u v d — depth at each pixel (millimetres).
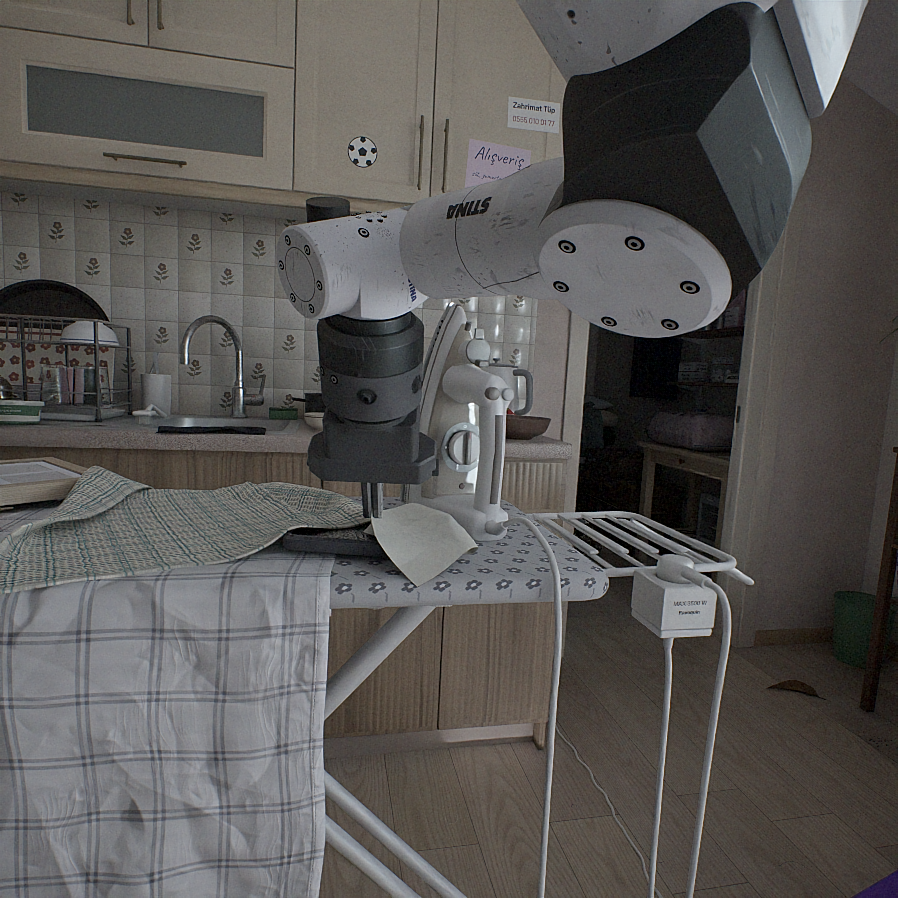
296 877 528
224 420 1801
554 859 1310
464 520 672
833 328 2365
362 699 1550
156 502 766
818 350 2364
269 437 1397
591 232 202
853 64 2161
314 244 381
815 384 2382
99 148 1487
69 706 468
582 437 4536
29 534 562
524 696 1646
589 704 1965
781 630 2495
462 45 1633
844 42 157
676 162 168
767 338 2322
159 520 677
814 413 2399
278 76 1549
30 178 1479
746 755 1724
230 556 552
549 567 585
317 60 1567
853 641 2322
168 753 491
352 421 495
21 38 1422
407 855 813
